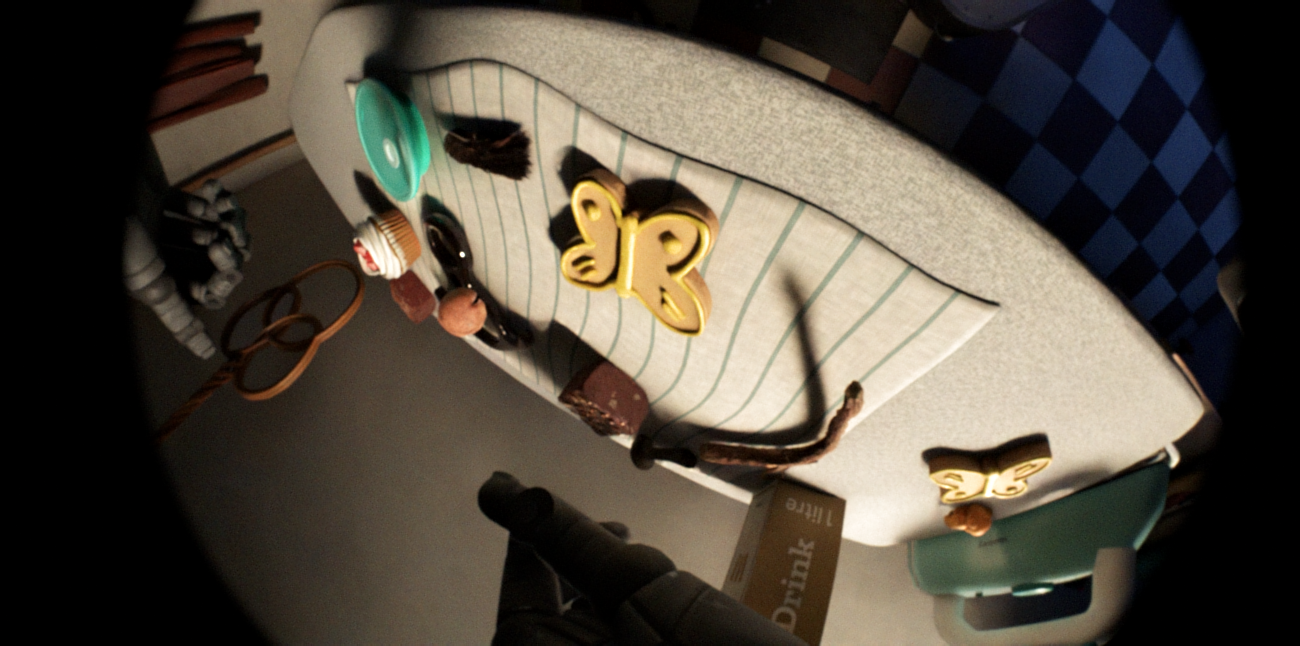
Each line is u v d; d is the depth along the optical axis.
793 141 0.096
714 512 0.368
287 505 0.180
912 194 0.088
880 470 0.182
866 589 0.306
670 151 0.114
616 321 0.187
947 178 0.081
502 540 0.275
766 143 0.099
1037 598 0.261
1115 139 0.417
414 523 0.248
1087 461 0.104
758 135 0.099
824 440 0.159
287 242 0.422
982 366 0.109
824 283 0.119
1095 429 0.092
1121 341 0.069
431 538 0.245
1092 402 0.088
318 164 0.307
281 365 0.285
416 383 0.370
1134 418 0.076
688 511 0.363
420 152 0.156
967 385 0.117
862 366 0.134
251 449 0.191
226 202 0.067
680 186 0.120
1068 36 0.372
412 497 0.268
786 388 0.164
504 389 0.414
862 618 0.273
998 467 0.128
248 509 0.145
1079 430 0.098
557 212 0.154
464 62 0.120
